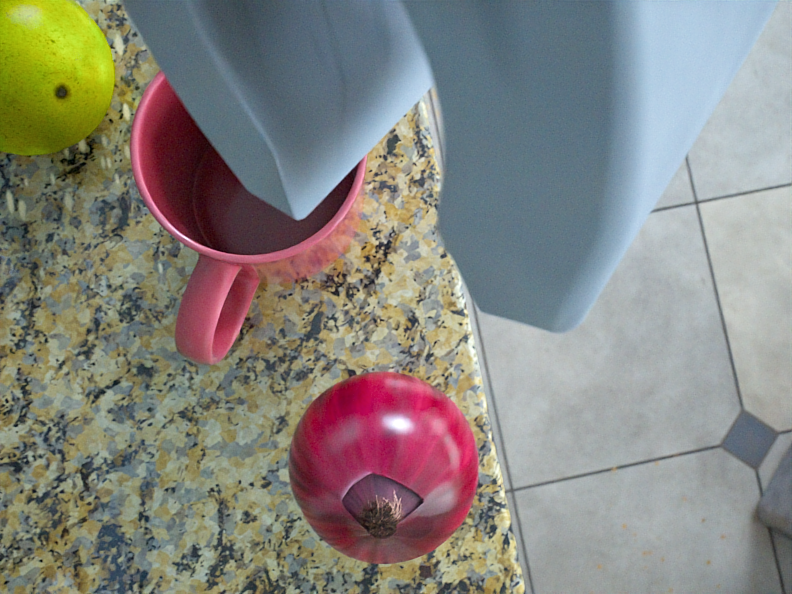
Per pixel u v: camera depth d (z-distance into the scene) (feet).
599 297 4.279
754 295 4.324
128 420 1.179
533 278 0.384
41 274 1.186
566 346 4.251
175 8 0.361
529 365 4.234
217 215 1.193
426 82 0.572
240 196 1.197
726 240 4.337
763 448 4.269
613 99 0.260
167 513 1.173
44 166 1.197
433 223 1.223
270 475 1.184
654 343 4.278
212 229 1.192
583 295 0.379
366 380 1.012
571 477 4.206
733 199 4.354
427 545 0.981
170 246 1.199
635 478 4.224
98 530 1.166
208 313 0.924
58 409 1.174
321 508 0.960
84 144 1.199
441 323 1.213
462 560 1.191
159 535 1.170
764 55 4.419
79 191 1.197
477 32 0.271
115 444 1.175
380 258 1.215
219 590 1.169
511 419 4.210
